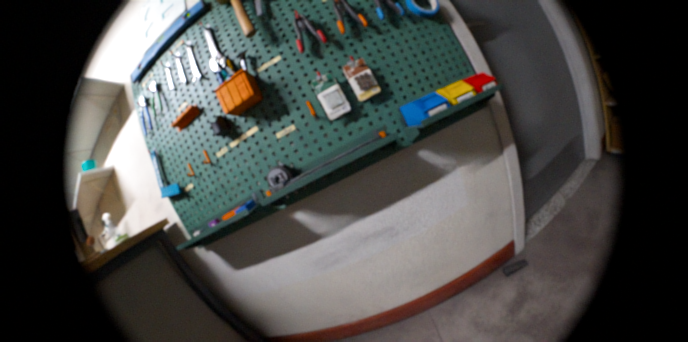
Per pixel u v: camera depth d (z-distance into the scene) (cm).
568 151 60.9
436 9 37.0
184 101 44.5
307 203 53.0
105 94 35.1
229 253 56.8
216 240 53.4
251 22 36.2
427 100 41.9
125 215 54.9
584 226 38.1
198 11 35.7
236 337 53.2
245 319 65.0
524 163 62.2
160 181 46.7
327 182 49.6
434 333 49.8
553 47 49.2
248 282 59.5
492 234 56.6
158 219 54.7
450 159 50.8
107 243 60.4
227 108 39.4
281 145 47.5
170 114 44.8
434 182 52.1
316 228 54.6
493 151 50.4
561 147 60.6
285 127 48.8
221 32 40.2
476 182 52.3
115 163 49.5
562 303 25.2
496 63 54.0
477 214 54.6
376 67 43.8
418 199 53.1
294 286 59.4
